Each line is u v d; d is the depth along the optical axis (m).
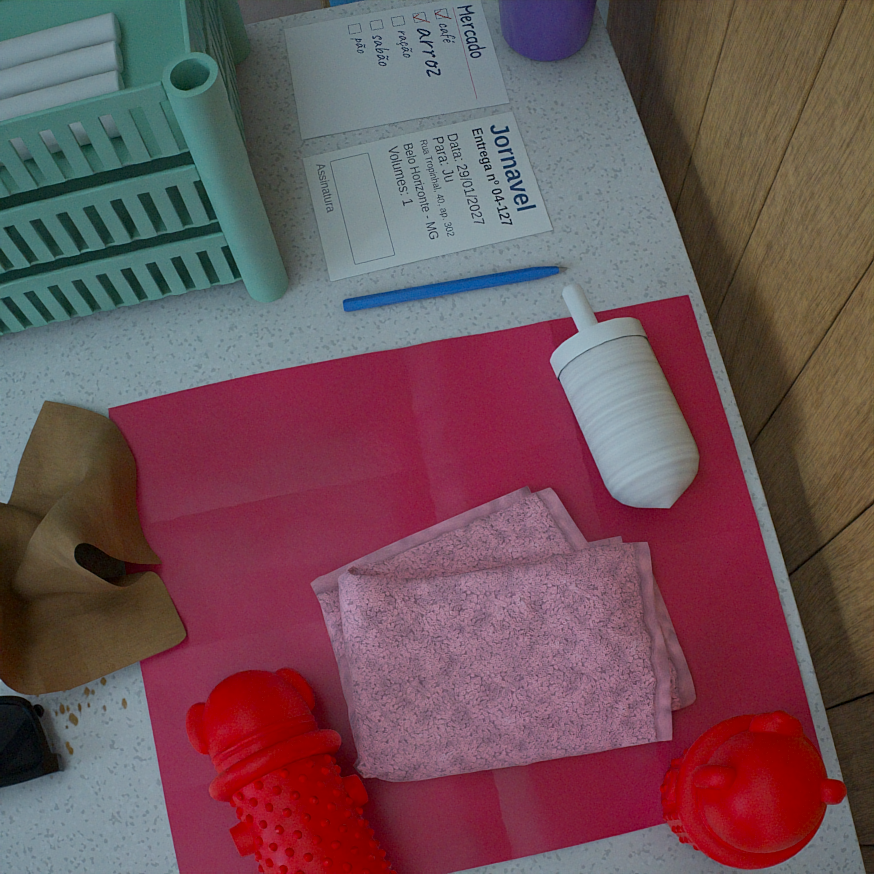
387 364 0.707
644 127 0.871
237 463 0.688
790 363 0.664
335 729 0.630
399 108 0.775
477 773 0.618
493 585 0.621
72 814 0.617
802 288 0.618
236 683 0.583
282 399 0.702
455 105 0.775
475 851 0.602
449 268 0.730
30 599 0.655
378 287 0.728
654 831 0.604
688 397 0.692
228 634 0.651
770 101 0.599
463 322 0.717
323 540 0.669
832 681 0.691
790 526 0.724
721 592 0.649
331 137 0.770
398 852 0.605
